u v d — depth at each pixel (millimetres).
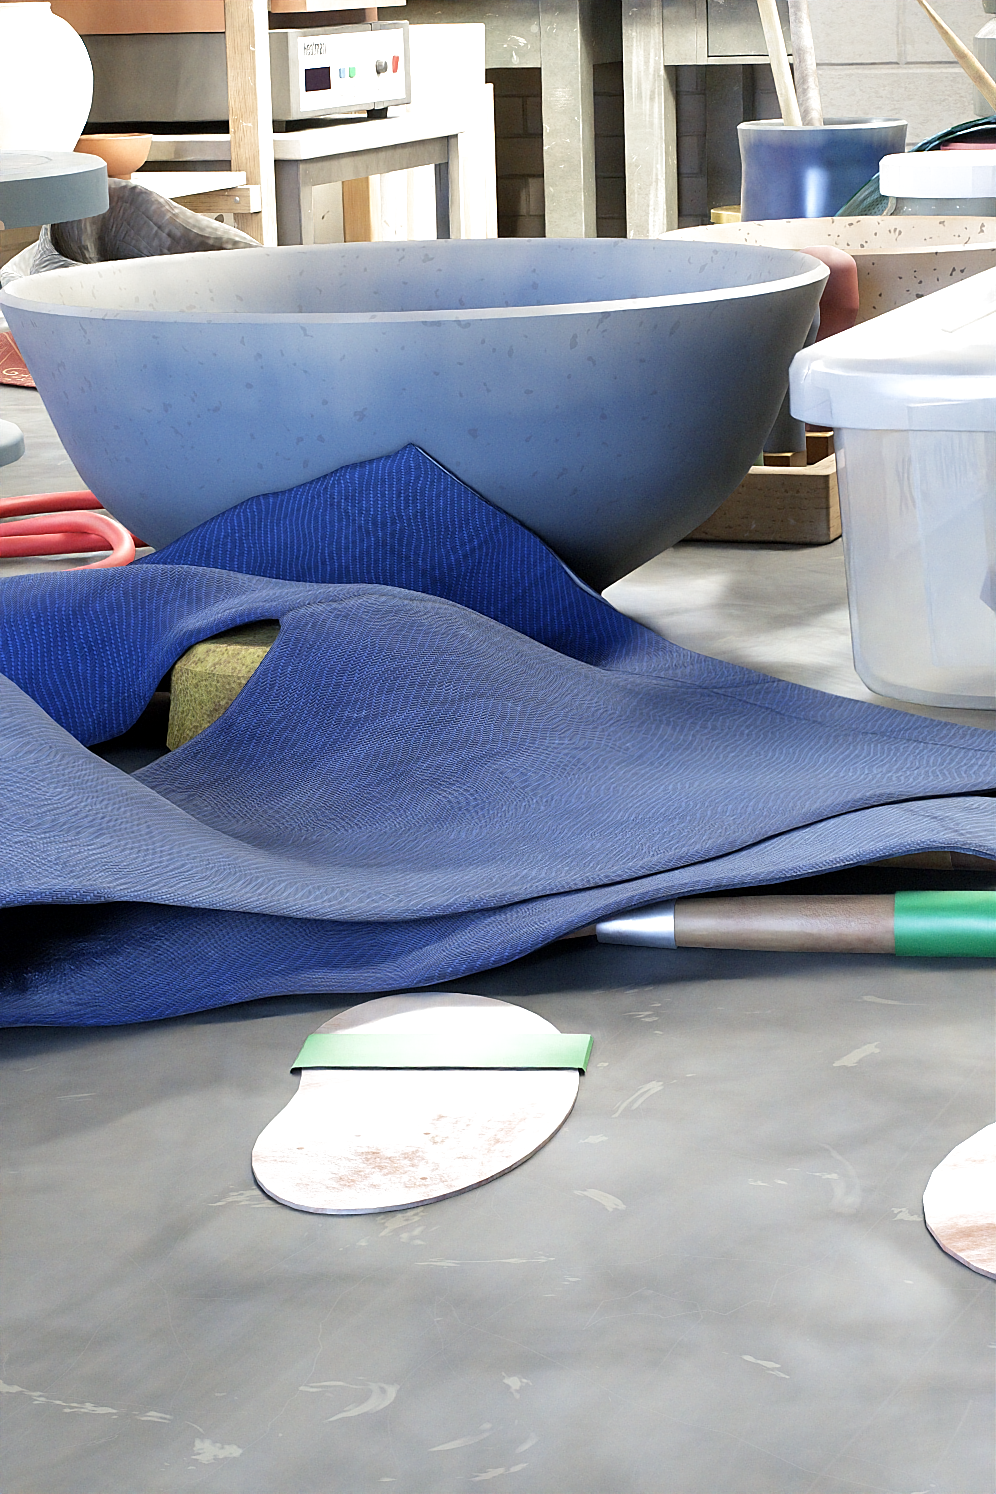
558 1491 426
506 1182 533
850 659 910
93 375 904
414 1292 490
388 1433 444
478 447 880
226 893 626
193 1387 460
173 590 812
